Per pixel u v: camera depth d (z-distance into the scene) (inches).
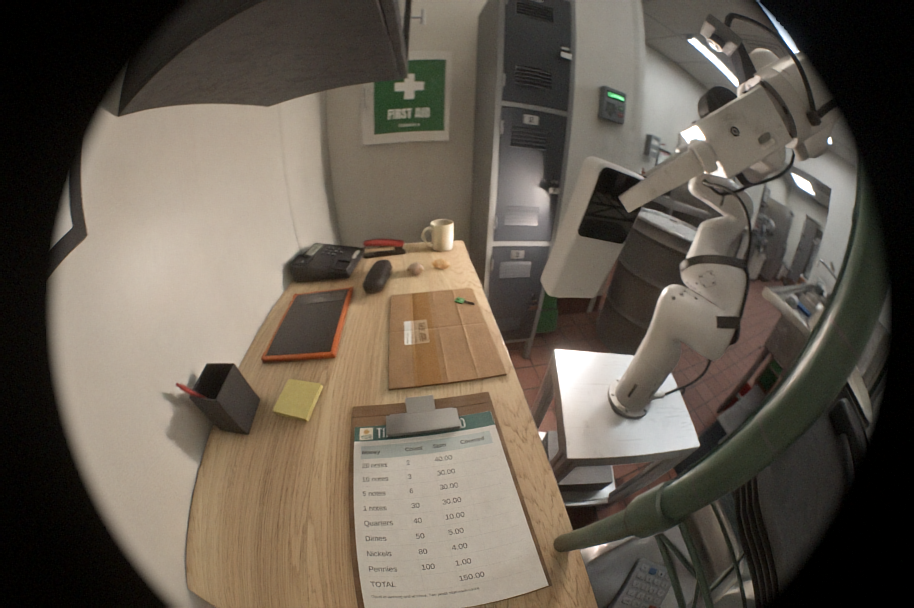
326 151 37.40
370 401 15.68
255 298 20.34
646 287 47.91
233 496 8.21
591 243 8.83
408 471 11.98
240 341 17.38
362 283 27.70
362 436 13.42
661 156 83.98
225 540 5.65
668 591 5.92
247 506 8.11
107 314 3.40
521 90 26.66
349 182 43.14
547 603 6.08
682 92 62.99
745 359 54.69
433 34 28.18
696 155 4.62
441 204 49.53
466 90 36.43
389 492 10.88
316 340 19.30
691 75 55.66
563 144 32.10
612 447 17.56
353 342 20.08
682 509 3.04
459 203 50.02
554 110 28.80
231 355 15.82
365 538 8.61
